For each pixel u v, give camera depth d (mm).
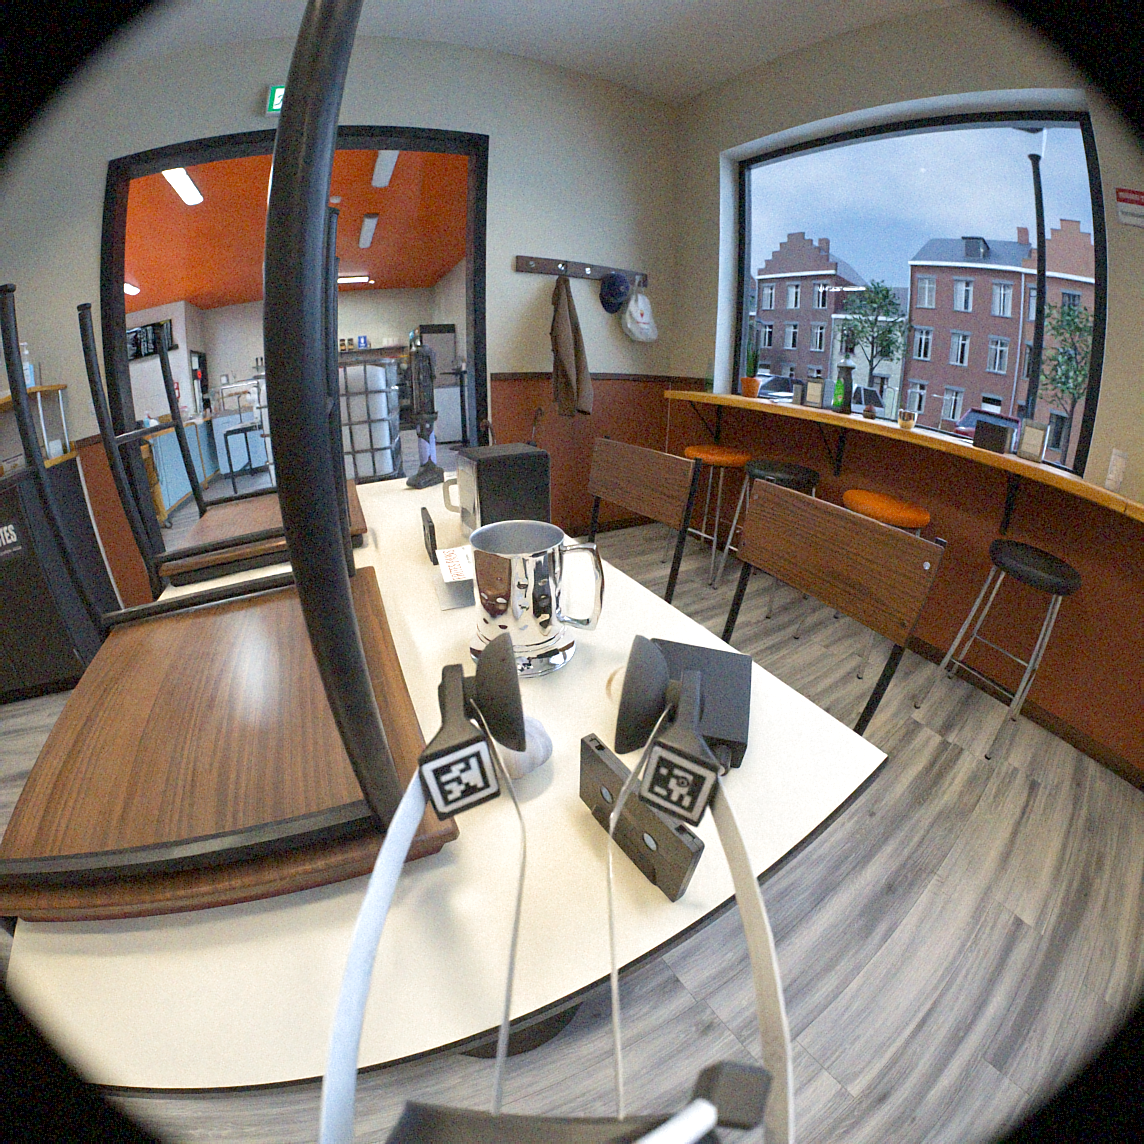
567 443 2547
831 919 714
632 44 1298
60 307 909
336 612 156
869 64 895
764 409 1776
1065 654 1023
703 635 479
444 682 128
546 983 169
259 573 601
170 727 252
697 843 191
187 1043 88
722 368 2397
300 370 118
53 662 1034
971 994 440
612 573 621
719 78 1513
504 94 1499
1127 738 763
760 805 275
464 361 5585
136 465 1447
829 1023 498
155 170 942
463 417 5814
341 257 4873
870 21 730
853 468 1774
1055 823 739
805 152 1529
